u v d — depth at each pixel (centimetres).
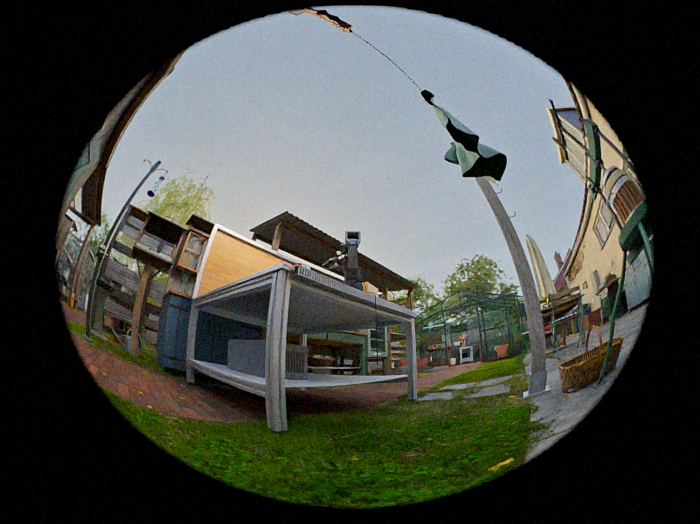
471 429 45.4
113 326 195.9
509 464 10.5
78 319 91.0
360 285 126.1
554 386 59.3
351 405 123.7
